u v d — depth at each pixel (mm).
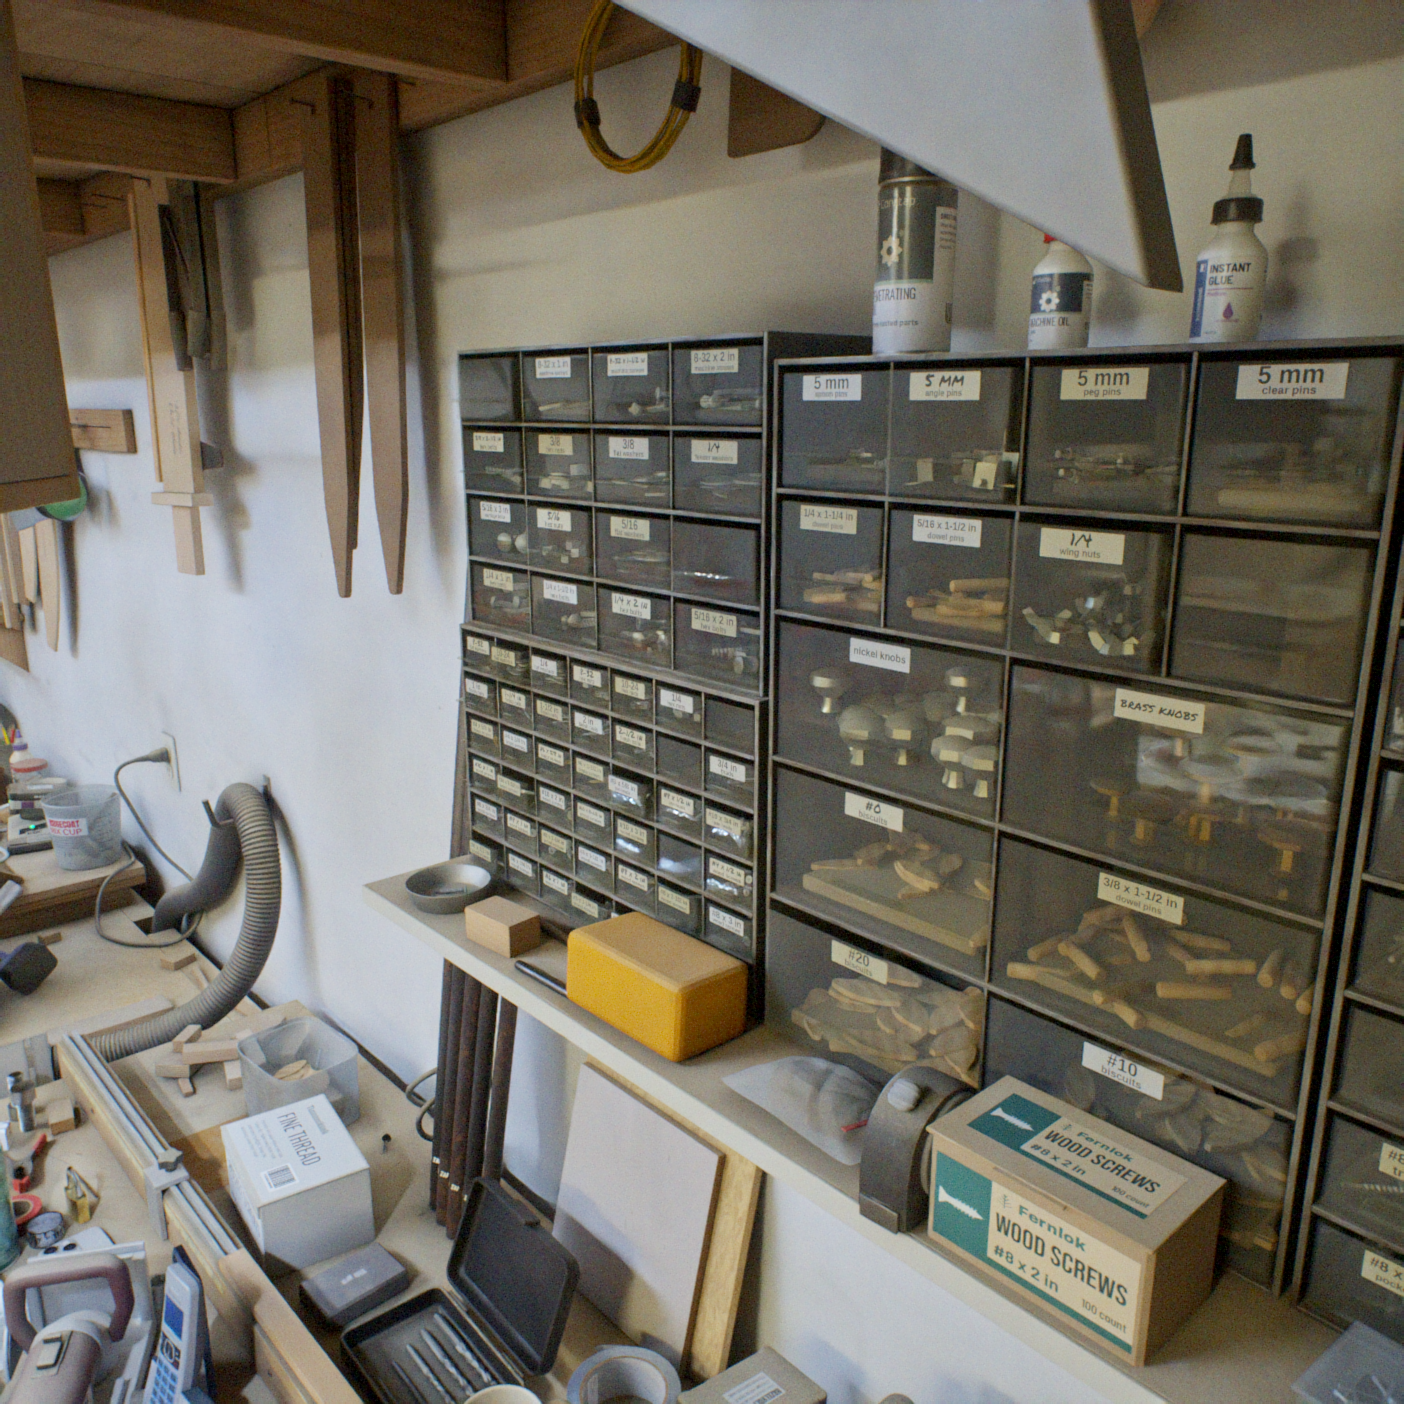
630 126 1059
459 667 1454
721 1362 1172
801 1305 1161
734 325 1004
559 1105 1452
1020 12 71
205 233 1643
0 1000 2149
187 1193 1388
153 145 1527
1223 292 611
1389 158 624
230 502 1924
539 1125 1498
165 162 1540
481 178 1245
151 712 2444
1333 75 637
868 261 888
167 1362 1102
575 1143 1337
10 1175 1497
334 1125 1454
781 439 783
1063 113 70
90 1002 2141
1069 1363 592
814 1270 1137
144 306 1869
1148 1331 570
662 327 1072
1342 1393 539
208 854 2128
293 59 1353
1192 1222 582
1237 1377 568
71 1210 1431
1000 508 661
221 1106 1669
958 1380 1016
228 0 943
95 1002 2141
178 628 2226
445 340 1352
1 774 2873
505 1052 1329
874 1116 674
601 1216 1296
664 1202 1224
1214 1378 567
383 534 1408
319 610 1735
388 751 1642
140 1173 1452
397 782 1637
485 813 1157
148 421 2156
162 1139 1495
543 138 1155
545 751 1057
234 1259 1255
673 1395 1127
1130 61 69
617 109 1068
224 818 2033
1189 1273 592
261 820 1927
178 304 1730
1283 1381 565
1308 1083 584
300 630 1799
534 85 1123
